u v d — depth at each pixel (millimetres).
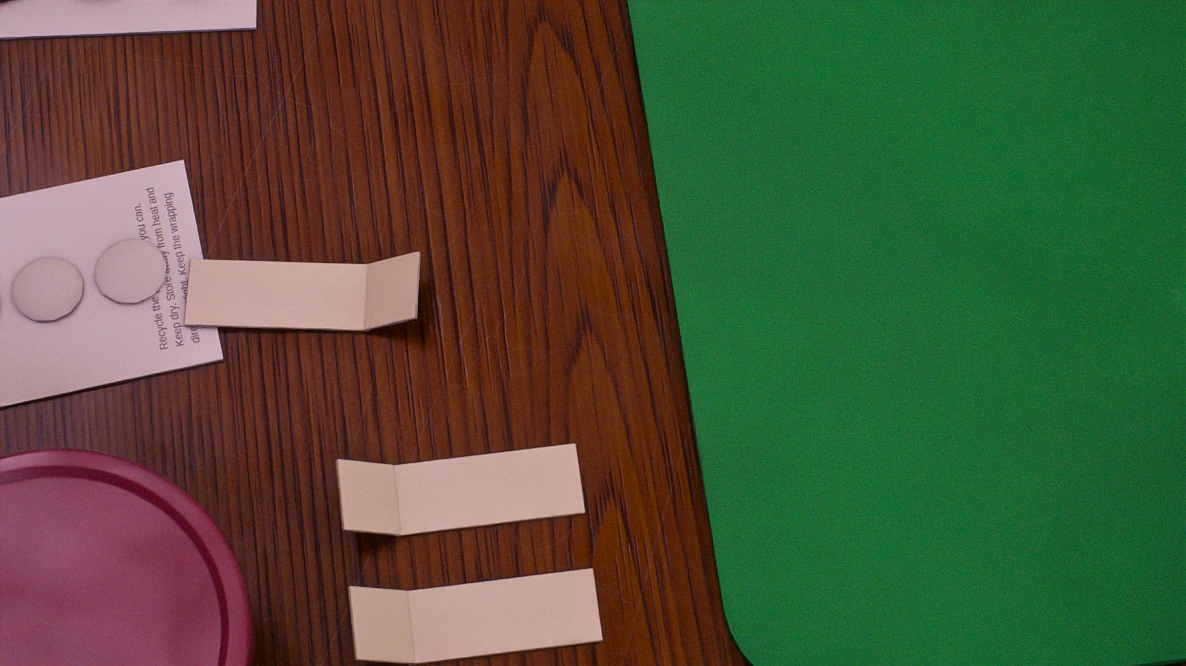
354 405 715
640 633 688
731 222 732
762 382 712
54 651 645
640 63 752
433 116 751
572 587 692
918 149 740
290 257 733
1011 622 684
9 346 722
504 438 711
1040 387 711
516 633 687
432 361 720
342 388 717
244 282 728
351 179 743
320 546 699
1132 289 722
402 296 720
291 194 741
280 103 753
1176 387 710
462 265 732
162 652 645
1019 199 734
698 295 723
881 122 744
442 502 702
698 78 750
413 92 754
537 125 749
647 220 737
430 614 690
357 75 757
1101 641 682
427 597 692
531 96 753
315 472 707
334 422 713
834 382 712
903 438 705
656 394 715
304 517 702
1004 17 757
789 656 681
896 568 690
